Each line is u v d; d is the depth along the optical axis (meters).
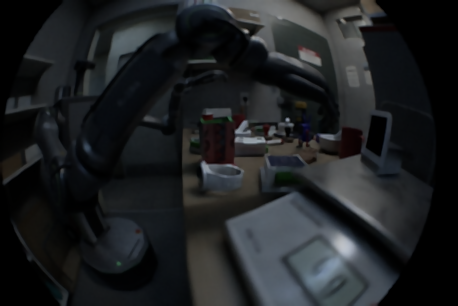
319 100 0.179
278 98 1.372
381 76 0.157
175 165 2.550
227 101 1.310
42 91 0.426
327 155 0.428
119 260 0.572
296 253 0.088
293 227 0.116
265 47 0.167
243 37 0.147
